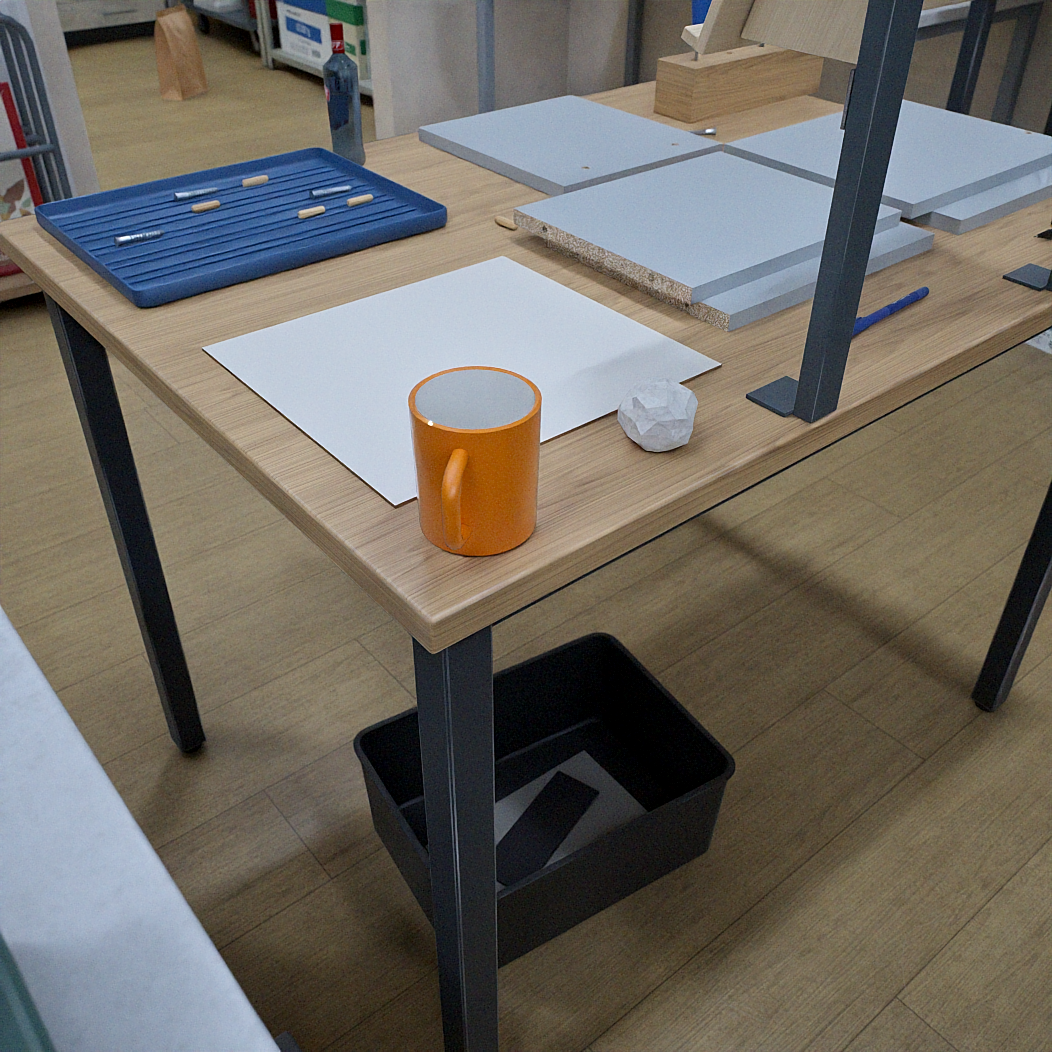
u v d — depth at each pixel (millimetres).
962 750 1570
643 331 895
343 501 693
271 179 1200
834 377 769
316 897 1358
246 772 1522
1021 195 1145
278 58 4779
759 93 1470
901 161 1185
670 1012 1239
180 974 319
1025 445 2269
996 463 2210
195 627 1772
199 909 1342
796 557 1944
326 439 750
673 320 920
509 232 1084
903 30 627
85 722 1597
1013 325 924
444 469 609
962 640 1766
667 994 1256
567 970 1280
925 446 2261
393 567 638
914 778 1526
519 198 1167
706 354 868
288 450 743
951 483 2147
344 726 1596
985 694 1614
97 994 314
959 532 2012
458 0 3608
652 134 1314
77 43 5195
